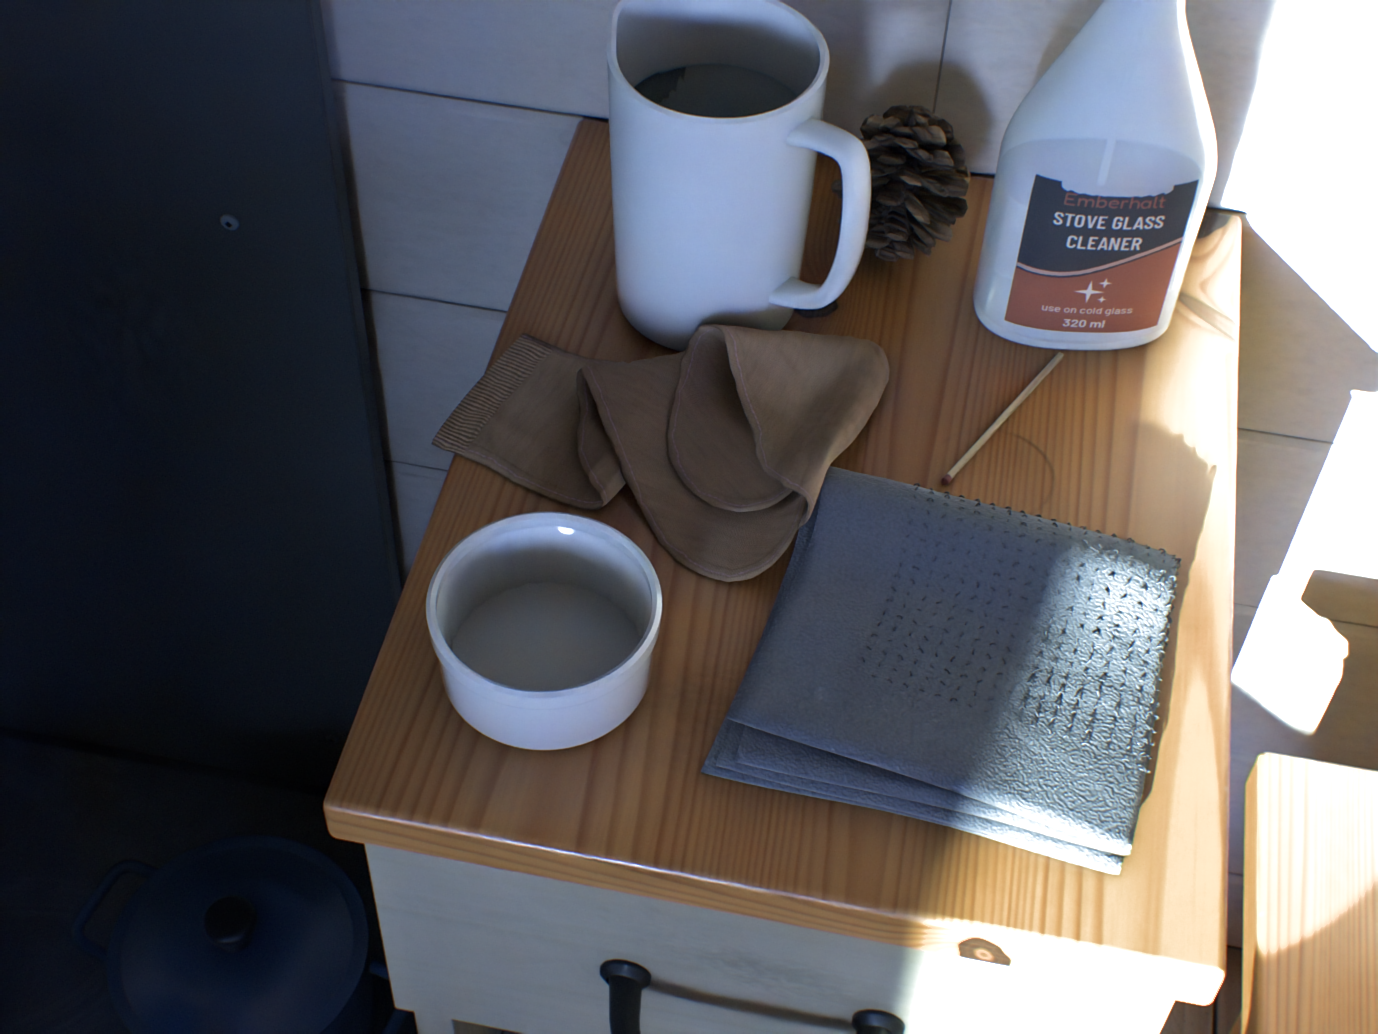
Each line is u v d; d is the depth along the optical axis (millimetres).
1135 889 682
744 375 811
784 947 727
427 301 1076
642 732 719
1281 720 1197
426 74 952
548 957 771
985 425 824
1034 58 877
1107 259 810
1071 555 756
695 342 824
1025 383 841
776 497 781
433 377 1117
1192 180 784
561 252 887
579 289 872
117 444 1175
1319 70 853
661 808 699
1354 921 912
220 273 1045
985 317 854
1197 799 707
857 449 813
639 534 781
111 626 1328
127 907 1257
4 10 938
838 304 870
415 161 996
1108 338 845
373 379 1128
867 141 847
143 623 1317
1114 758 708
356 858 1424
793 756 706
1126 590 749
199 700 1377
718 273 806
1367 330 955
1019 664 733
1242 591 1117
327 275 1030
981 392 837
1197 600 766
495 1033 1007
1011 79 888
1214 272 889
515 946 770
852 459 810
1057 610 747
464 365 1104
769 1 796
